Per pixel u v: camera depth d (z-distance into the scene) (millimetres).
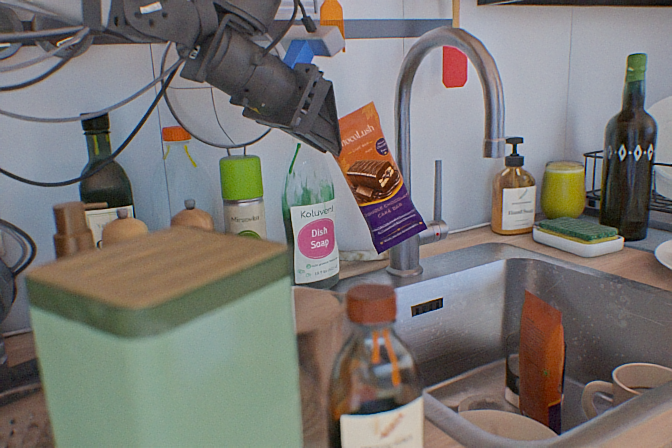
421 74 996
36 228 742
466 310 916
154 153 798
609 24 1211
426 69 1000
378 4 928
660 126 1108
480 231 1103
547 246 997
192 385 285
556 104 1179
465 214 1112
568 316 898
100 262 323
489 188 1130
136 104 774
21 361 678
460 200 1099
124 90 763
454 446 492
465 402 862
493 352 962
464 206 1107
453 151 1066
